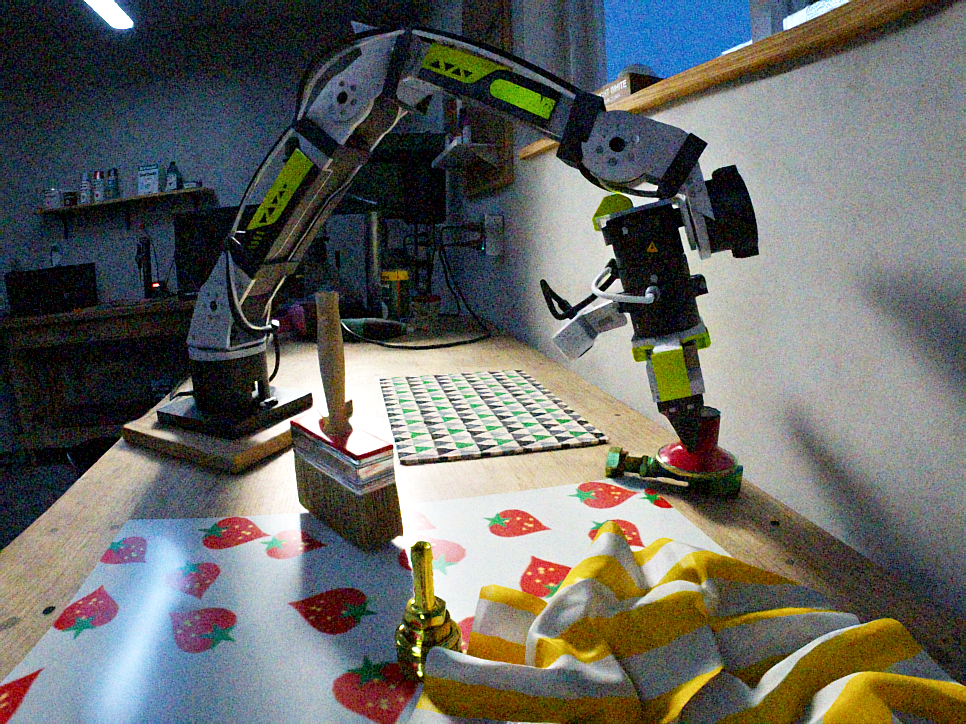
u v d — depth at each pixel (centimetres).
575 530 37.9
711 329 52.2
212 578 30.7
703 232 36.8
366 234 174.6
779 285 41.8
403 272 122.4
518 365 89.9
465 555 35.0
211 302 53.1
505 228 123.5
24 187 249.4
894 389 30.5
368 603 29.6
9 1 210.2
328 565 33.3
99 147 257.2
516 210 114.1
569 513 40.4
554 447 54.0
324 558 34.1
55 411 283.1
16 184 247.7
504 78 38.2
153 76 255.6
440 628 23.1
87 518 36.4
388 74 40.5
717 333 51.3
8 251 255.1
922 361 28.1
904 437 29.7
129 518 37.4
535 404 67.4
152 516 38.2
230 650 24.4
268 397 59.7
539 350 106.1
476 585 31.6
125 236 275.7
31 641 22.8
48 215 254.9
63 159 252.3
